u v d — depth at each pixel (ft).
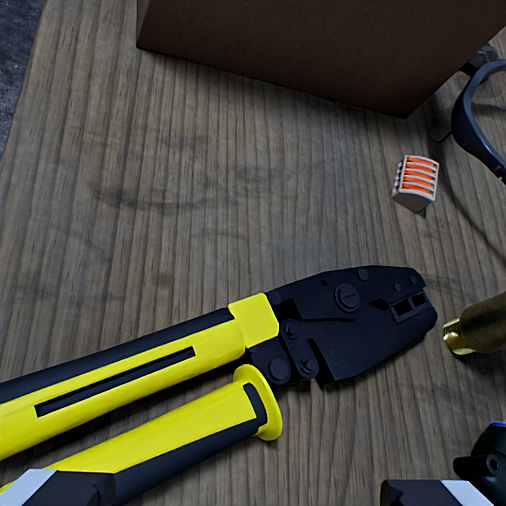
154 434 0.583
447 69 1.038
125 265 0.730
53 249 0.694
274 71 0.997
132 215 0.769
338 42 0.942
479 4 0.893
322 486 0.721
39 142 0.752
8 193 0.700
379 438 0.795
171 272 0.758
